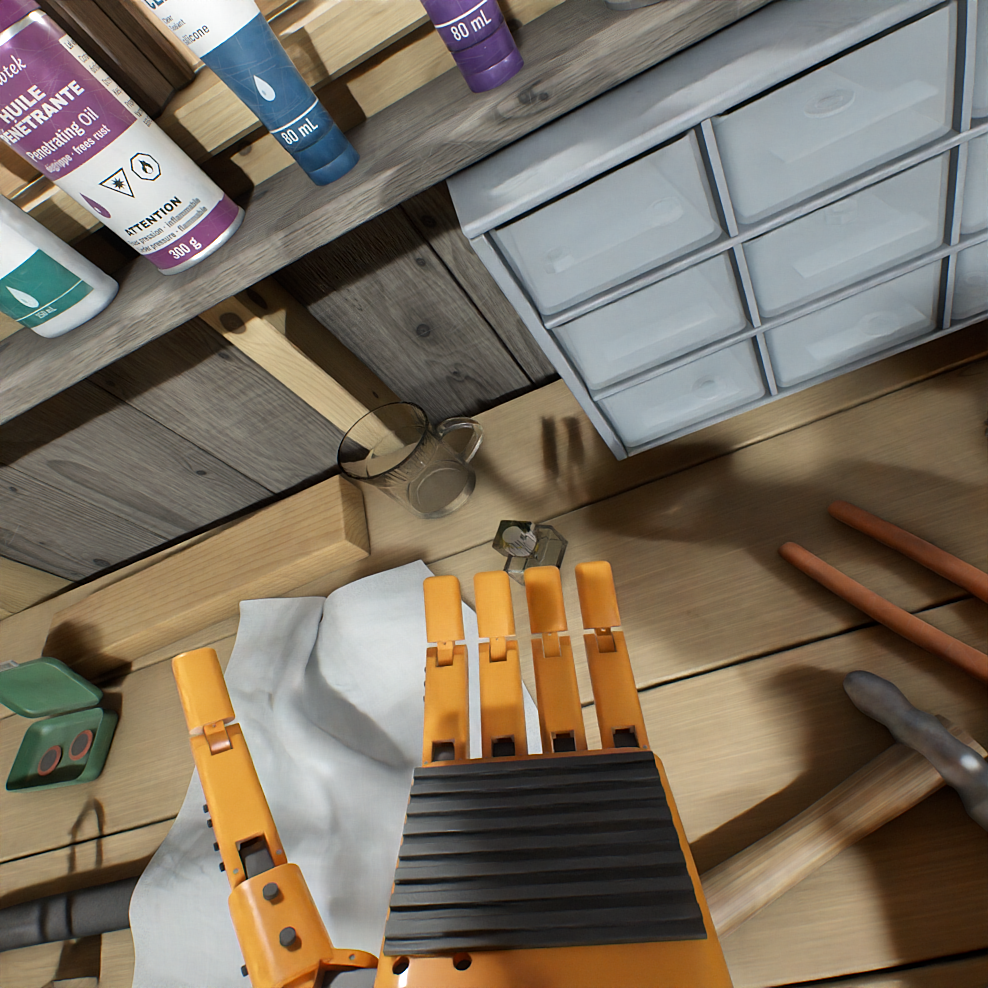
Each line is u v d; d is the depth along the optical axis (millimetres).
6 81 276
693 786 343
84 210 386
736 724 351
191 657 212
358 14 325
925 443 397
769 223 310
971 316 389
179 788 503
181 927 414
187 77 391
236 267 340
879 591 359
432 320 610
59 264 363
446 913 148
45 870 515
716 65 273
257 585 562
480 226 288
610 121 286
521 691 224
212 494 775
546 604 240
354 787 402
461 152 308
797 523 404
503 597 243
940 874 278
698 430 482
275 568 552
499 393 705
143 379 615
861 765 315
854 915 283
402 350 635
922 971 262
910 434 405
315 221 325
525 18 353
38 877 513
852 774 303
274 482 774
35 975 458
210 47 284
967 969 255
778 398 422
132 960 431
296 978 143
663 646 396
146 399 637
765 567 397
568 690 220
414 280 570
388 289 574
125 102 312
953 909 269
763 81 254
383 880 368
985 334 422
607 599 239
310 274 550
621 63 285
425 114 335
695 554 423
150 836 487
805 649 358
